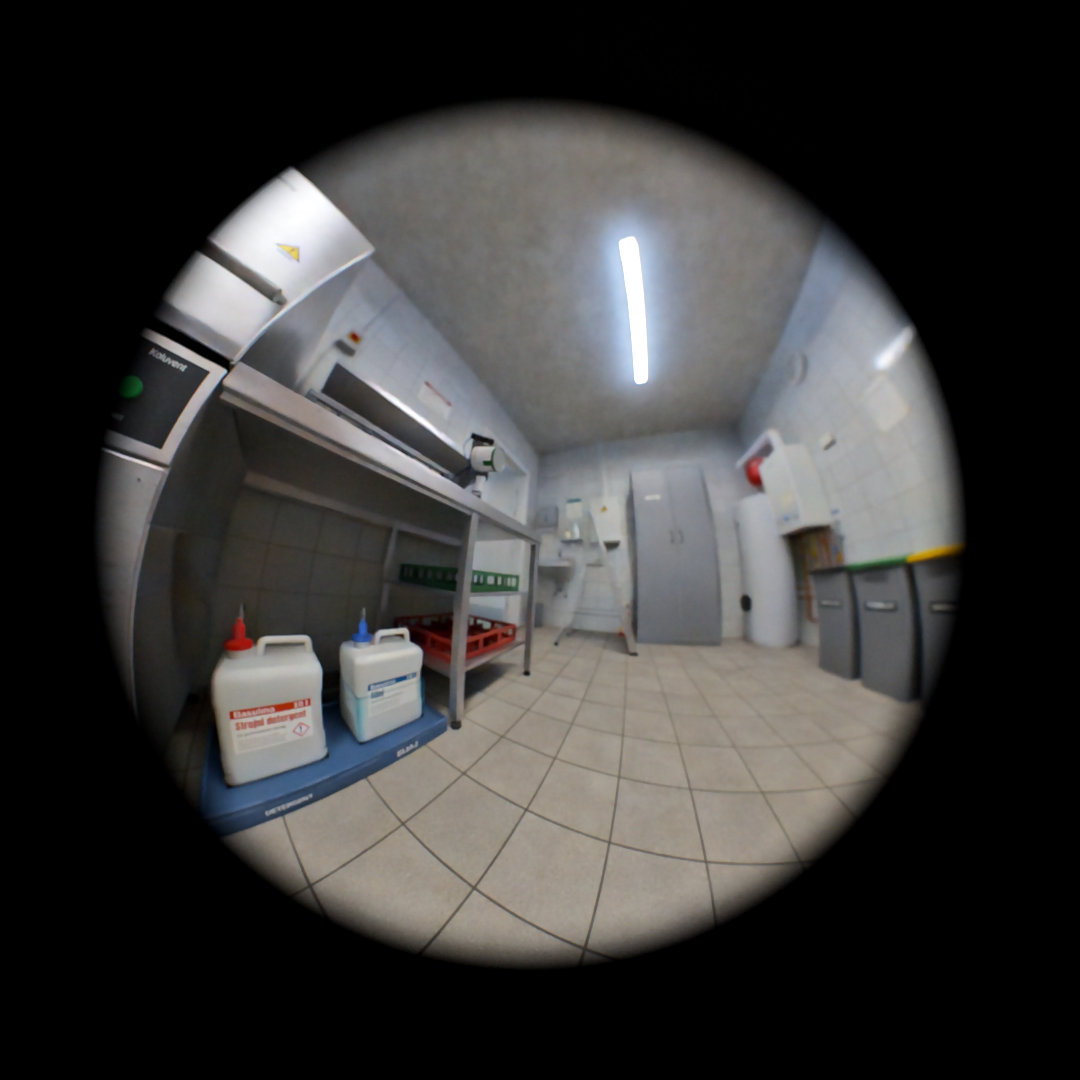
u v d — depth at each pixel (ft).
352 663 1.323
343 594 2.634
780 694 1.673
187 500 0.452
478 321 4.140
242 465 1.178
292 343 0.936
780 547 3.808
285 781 0.500
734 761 0.994
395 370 3.384
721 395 5.173
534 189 1.373
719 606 4.611
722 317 2.929
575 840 0.660
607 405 6.849
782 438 3.845
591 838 0.663
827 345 1.532
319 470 1.573
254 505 1.576
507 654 4.512
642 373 5.069
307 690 0.899
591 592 7.760
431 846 0.543
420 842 0.552
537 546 4.072
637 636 5.519
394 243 2.022
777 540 3.885
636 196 1.248
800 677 1.840
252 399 0.558
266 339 0.572
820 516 2.665
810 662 2.127
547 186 1.314
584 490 8.961
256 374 0.537
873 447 1.301
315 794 0.557
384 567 3.175
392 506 2.656
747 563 4.602
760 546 4.228
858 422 1.486
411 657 1.759
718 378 4.621
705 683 2.607
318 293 0.740
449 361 4.826
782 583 3.605
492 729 1.879
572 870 0.463
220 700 0.418
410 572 3.857
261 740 0.527
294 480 1.750
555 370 5.658
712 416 6.174
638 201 1.322
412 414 3.012
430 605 4.228
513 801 0.981
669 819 0.686
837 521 2.345
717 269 1.997
